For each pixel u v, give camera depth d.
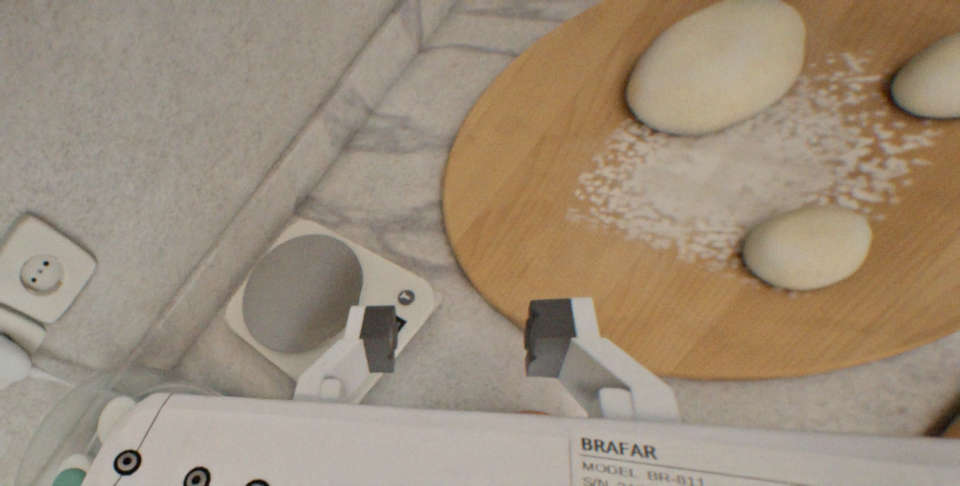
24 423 0.481
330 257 0.484
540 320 0.119
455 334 0.431
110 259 0.438
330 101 0.498
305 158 0.521
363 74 0.507
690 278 0.348
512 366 0.401
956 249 0.289
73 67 0.326
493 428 0.096
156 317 0.524
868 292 0.302
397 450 0.100
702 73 0.340
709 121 0.352
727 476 0.076
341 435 0.107
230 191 0.491
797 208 0.330
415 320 0.429
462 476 0.092
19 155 0.334
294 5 0.416
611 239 0.380
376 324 0.138
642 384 0.098
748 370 0.317
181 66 0.378
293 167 0.516
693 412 0.336
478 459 0.093
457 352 0.426
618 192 0.388
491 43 0.506
